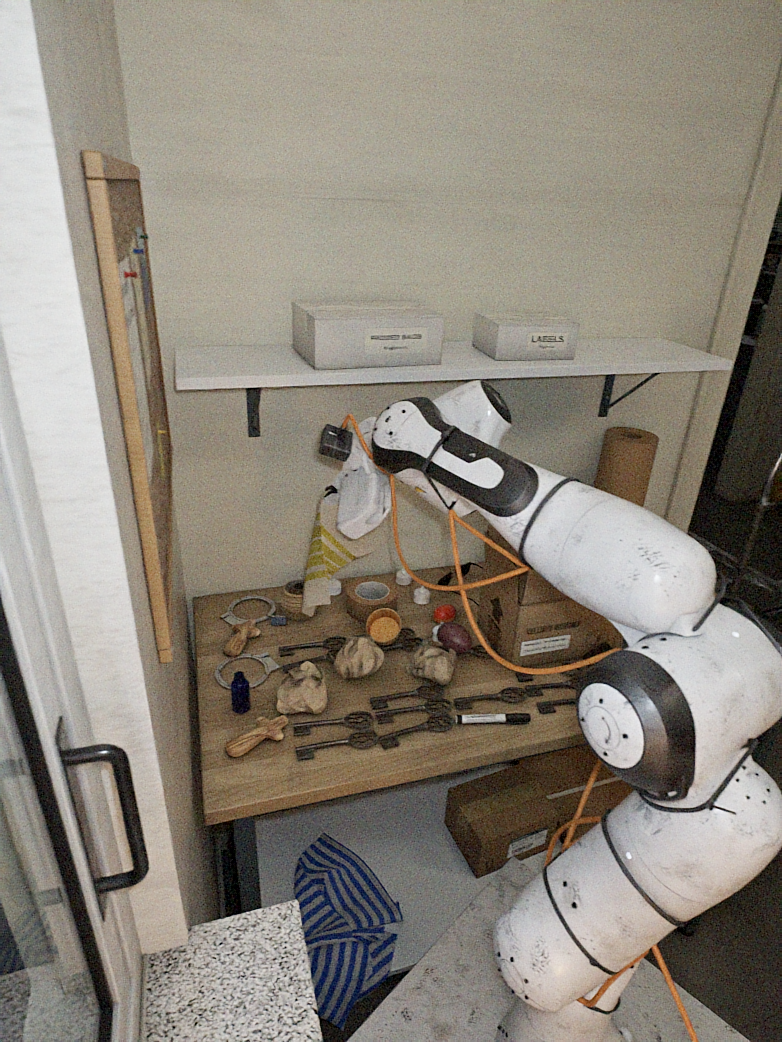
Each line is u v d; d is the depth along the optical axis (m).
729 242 1.499
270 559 1.517
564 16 1.192
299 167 1.176
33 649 0.403
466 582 1.589
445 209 1.282
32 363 0.404
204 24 1.046
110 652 0.509
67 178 0.396
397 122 1.189
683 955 1.679
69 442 0.431
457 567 0.801
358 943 1.399
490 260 1.354
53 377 0.411
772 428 4.100
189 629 1.505
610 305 1.482
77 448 0.434
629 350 1.401
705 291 1.538
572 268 1.415
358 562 1.592
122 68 1.040
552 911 0.655
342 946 1.381
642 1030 0.917
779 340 3.807
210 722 1.140
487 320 1.274
